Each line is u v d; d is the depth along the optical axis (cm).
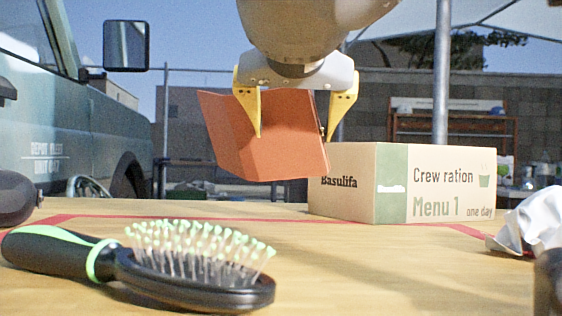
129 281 32.3
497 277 44.5
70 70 229.9
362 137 836.5
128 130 310.5
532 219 54.1
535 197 56.6
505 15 773.9
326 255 51.7
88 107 236.5
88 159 231.7
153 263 32.6
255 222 75.3
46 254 39.0
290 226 72.2
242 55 59.4
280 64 54.8
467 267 48.3
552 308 27.3
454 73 838.6
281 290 37.7
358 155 79.0
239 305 29.9
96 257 36.6
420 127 828.8
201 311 31.2
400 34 824.1
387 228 73.4
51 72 196.5
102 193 204.4
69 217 75.0
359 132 836.4
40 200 64.0
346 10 40.1
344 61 58.4
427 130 839.4
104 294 35.4
